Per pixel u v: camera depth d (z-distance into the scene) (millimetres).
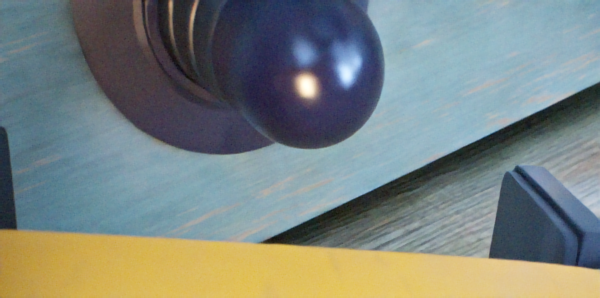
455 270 87
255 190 466
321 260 84
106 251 80
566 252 123
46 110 381
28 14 356
